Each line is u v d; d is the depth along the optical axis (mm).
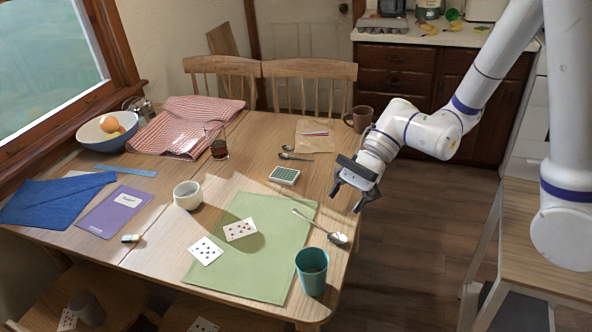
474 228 1886
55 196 1171
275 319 1081
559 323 1397
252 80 1755
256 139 1398
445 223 1936
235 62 1764
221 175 1222
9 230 1059
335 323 1506
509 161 2042
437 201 2086
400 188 2209
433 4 2049
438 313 1500
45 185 1227
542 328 1158
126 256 948
